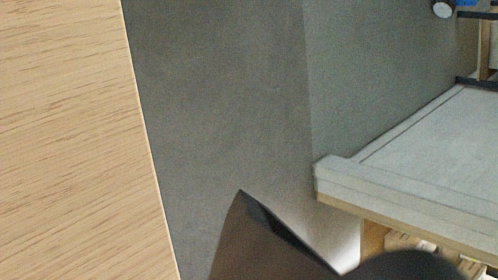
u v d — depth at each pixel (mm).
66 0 231
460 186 1532
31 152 237
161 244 318
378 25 1819
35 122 235
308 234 1792
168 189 1239
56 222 256
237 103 1351
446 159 1740
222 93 1300
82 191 265
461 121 2082
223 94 1303
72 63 242
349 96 1774
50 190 249
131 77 271
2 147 224
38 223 248
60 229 259
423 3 2082
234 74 1315
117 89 266
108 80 261
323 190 1709
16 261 242
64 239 262
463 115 2151
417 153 1826
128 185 287
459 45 2540
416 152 1836
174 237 1294
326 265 88
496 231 1186
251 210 86
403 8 1945
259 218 83
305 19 1482
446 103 2340
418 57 2155
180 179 1262
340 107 1745
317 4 1509
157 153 1186
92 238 276
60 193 254
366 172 1568
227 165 1380
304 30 1492
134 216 296
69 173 256
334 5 1577
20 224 240
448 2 2076
